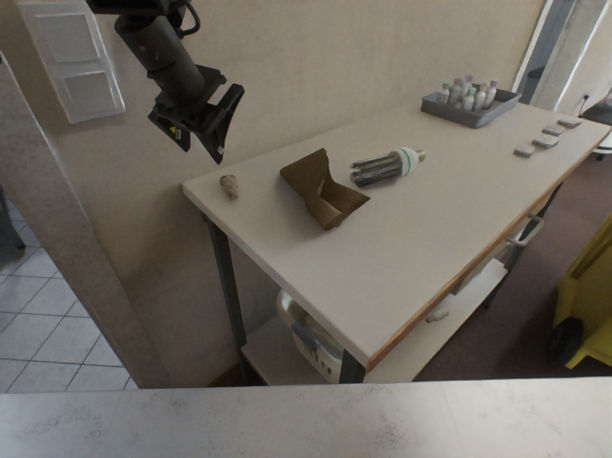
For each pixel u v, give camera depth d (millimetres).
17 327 1345
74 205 543
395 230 553
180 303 834
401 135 866
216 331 992
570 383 335
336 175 693
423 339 1066
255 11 601
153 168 616
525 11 1345
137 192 617
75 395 315
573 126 932
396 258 500
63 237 555
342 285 455
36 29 416
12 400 310
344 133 868
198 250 788
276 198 620
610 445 292
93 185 560
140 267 702
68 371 1207
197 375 1037
